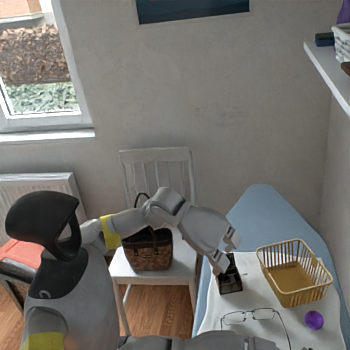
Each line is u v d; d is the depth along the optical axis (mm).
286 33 1528
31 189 2054
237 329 870
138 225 872
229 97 1713
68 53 1838
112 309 852
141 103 1806
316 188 1884
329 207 1729
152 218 710
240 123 1771
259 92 1676
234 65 1633
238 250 1109
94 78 1780
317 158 1796
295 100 1667
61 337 648
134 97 1795
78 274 754
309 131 1732
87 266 784
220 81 1681
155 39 1633
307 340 823
